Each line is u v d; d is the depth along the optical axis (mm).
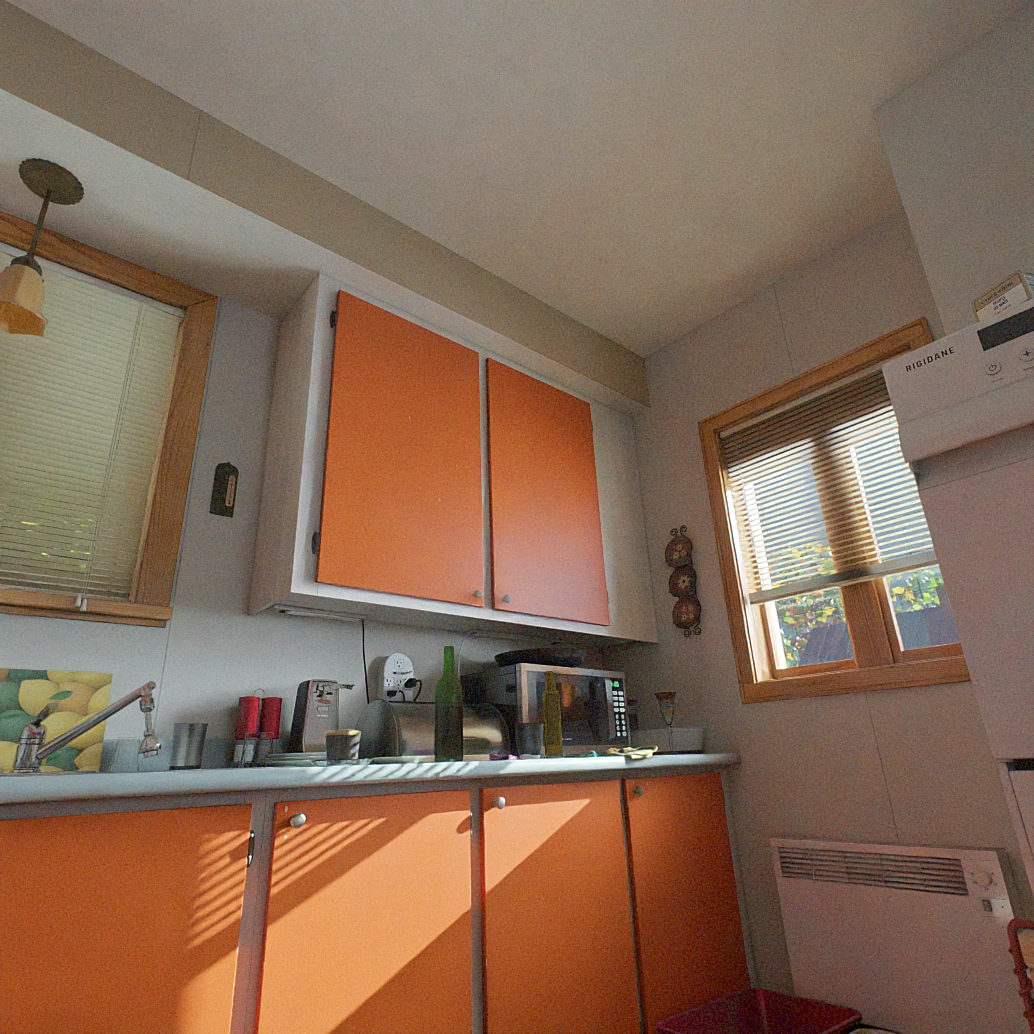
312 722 1780
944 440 938
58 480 1708
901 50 1730
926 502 959
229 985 1131
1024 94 1591
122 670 1645
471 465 2198
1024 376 893
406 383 2117
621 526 2681
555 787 1733
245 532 1959
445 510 2065
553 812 1704
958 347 964
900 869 1758
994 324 933
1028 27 1616
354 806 1366
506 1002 1459
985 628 871
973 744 1763
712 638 2438
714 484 2556
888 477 2115
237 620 1867
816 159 2038
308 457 1821
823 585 2185
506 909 1528
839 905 1849
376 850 1369
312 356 1931
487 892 1509
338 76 1739
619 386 2802
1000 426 889
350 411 1938
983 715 853
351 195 2093
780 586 2312
